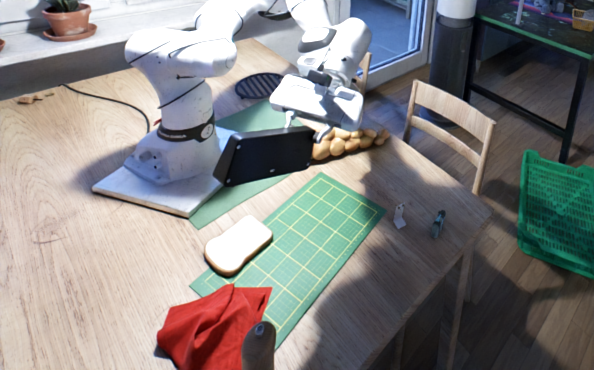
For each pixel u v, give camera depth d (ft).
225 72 3.535
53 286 2.998
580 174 7.686
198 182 3.709
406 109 9.185
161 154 3.691
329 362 2.644
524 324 5.351
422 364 4.865
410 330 5.140
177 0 6.076
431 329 5.172
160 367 2.606
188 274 3.060
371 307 2.924
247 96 4.919
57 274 3.066
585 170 7.634
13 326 2.805
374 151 4.299
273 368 2.314
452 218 3.628
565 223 6.793
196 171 3.779
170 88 3.554
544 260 6.112
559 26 8.324
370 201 3.697
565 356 5.121
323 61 3.070
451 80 8.366
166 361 2.629
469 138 8.463
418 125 5.447
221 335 2.662
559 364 5.043
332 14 8.199
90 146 4.141
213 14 3.774
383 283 3.071
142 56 3.429
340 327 2.806
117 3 5.586
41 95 4.832
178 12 5.896
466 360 4.946
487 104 9.716
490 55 11.056
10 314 2.863
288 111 2.880
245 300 2.815
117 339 2.726
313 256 3.201
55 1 4.789
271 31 7.274
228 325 2.692
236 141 2.425
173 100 3.538
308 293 2.966
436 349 5.001
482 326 5.266
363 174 3.992
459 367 4.881
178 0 6.085
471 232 3.523
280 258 3.174
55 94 4.858
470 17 8.025
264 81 5.271
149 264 3.119
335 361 2.650
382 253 3.273
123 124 4.442
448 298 4.012
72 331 2.769
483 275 5.828
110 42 5.083
